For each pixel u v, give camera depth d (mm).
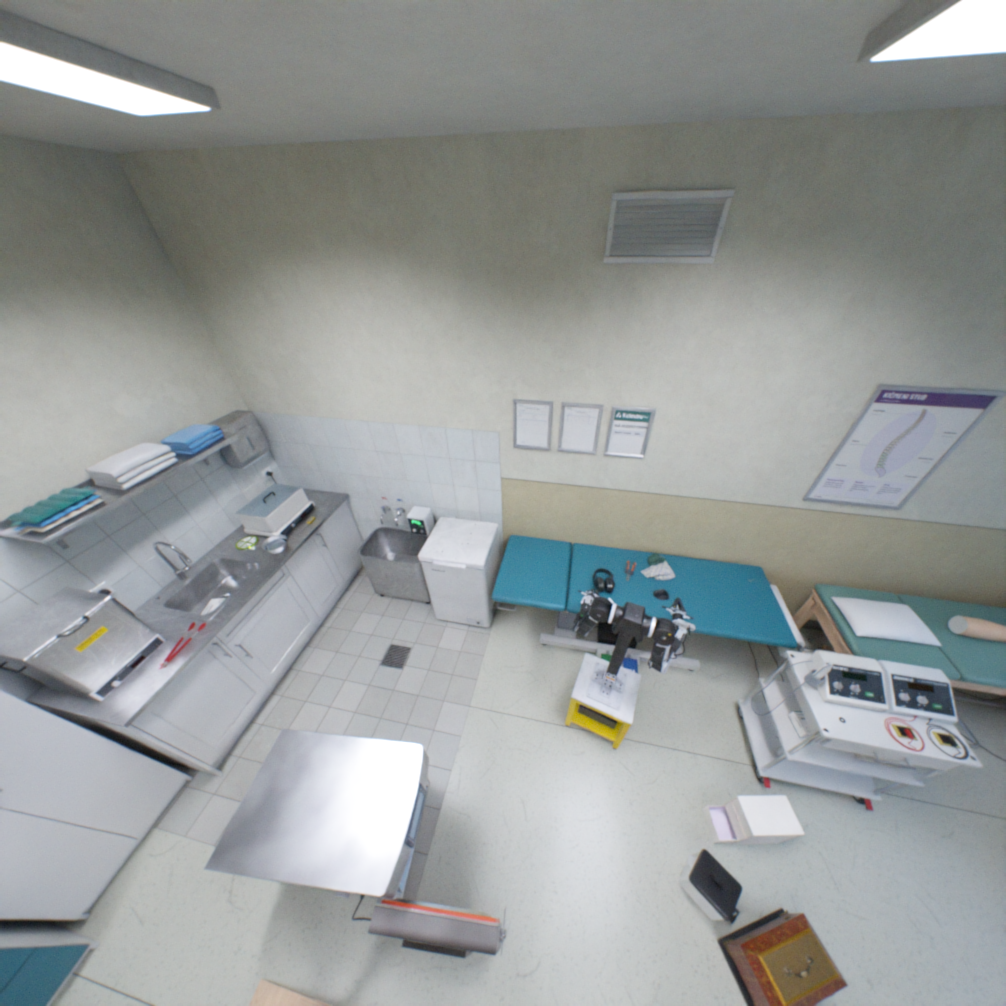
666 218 1536
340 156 1619
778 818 1797
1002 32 663
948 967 1607
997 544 2198
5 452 1557
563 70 923
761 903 1764
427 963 1625
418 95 1082
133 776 1841
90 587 1893
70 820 1611
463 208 1653
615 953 1644
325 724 2421
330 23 709
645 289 1716
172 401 2168
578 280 1745
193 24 709
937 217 1385
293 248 1902
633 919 1725
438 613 2965
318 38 763
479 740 2338
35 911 1532
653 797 2097
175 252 2036
